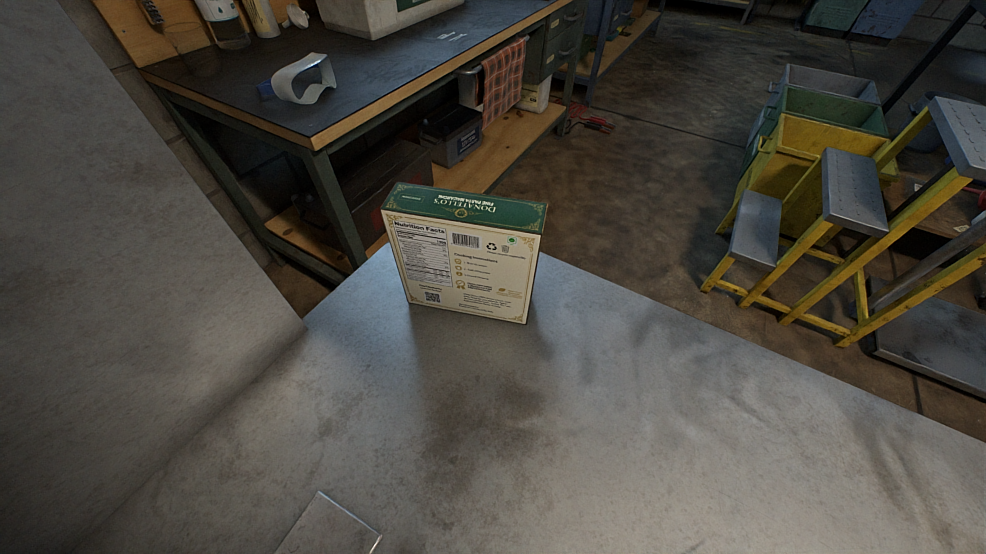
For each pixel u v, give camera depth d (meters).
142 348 0.226
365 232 1.264
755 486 0.269
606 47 2.721
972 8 1.499
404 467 0.274
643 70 2.946
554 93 2.640
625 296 0.383
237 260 0.257
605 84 2.756
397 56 0.972
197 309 0.246
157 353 0.235
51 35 0.145
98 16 0.827
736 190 1.845
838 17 3.443
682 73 2.919
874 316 1.177
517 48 1.189
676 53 3.212
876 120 1.616
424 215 0.269
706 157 2.113
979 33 3.351
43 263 0.170
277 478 0.268
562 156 2.097
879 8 3.271
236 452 0.279
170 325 0.235
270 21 1.035
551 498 0.263
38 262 0.169
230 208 1.281
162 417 0.256
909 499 0.264
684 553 0.242
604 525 0.252
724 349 0.343
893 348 1.224
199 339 0.257
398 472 0.272
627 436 0.291
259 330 0.300
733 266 1.556
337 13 1.044
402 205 0.276
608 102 2.558
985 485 0.270
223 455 0.278
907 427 0.298
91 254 0.185
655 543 0.246
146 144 0.186
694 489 0.267
